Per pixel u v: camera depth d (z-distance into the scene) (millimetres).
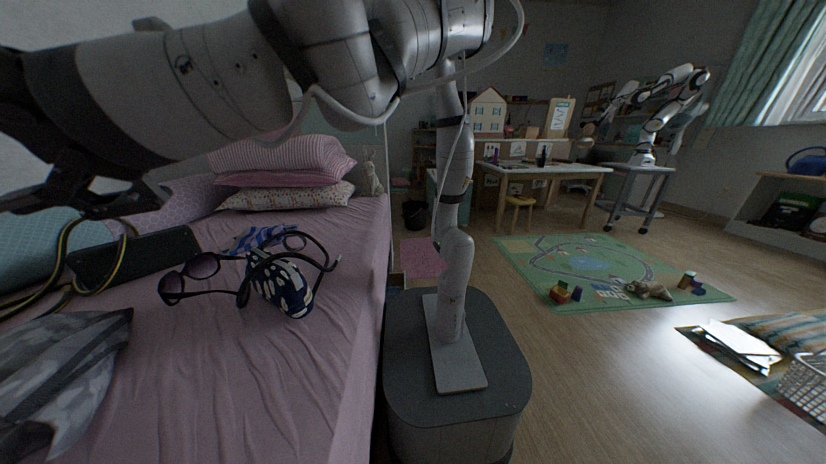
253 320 380
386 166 1200
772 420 730
